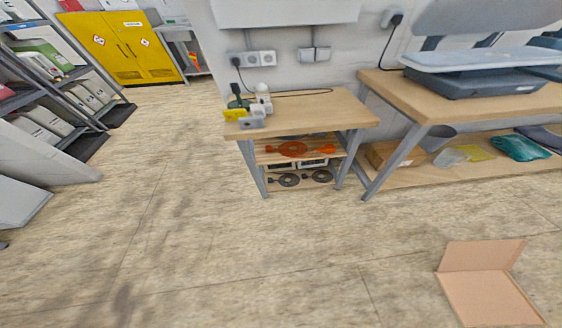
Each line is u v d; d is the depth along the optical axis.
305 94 0.950
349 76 0.997
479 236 1.088
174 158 1.680
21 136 1.088
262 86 0.801
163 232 1.155
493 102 0.651
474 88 0.627
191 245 1.091
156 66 2.760
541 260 0.985
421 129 0.669
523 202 1.250
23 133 1.099
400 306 0.857
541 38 0.801
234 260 1.023
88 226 1.199
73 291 0.933
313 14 0.656
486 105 0.636
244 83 0.949
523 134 1.496
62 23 2.211
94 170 1.478
